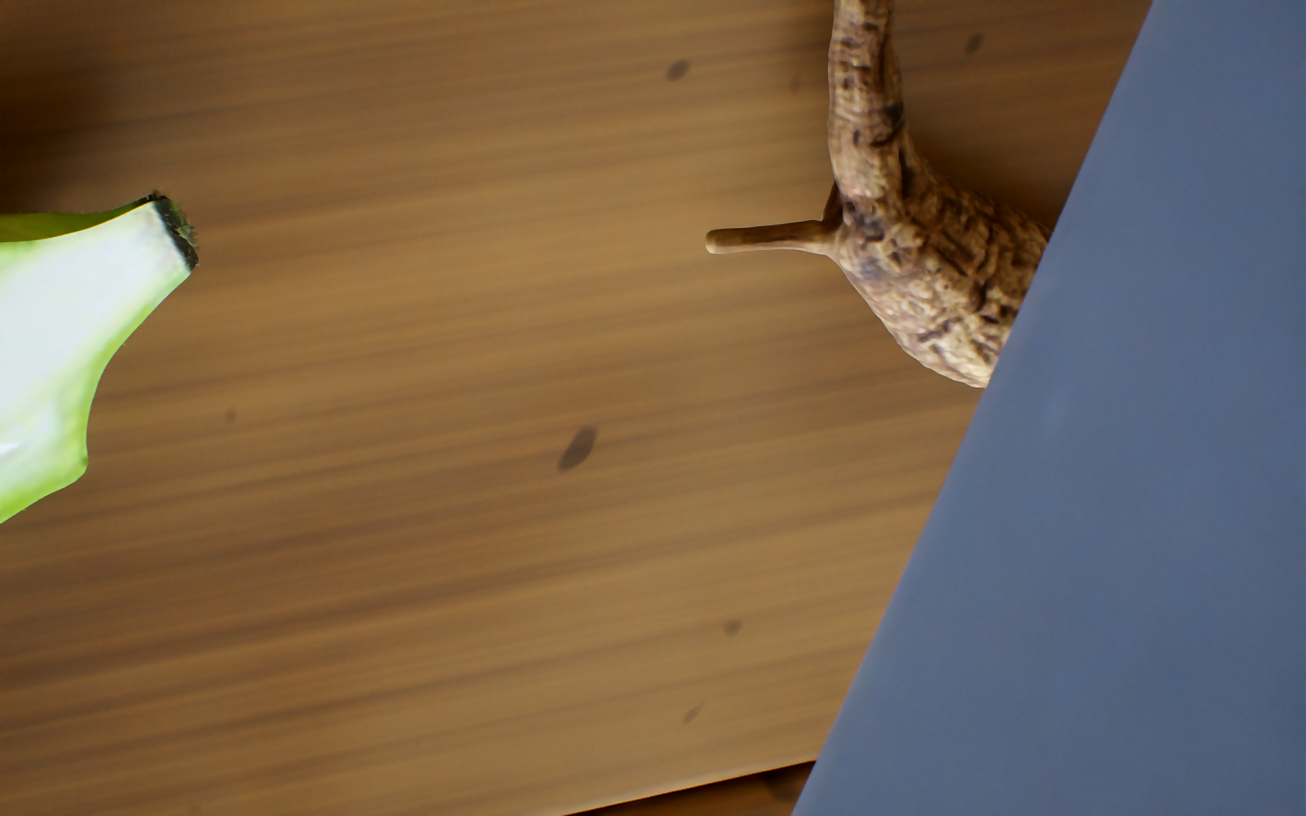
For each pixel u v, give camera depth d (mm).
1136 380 76
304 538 275
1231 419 72
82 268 241
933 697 81
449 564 282
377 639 282
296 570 276
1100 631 74
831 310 286
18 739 272
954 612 81
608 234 273
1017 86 284
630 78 267
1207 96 77
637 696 297
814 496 295
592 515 286
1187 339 74
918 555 85
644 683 296
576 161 269
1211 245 75
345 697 284
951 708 80
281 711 281
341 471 273
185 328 261
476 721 291
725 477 290
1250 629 68
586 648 292
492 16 260
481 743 292
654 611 293
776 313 284
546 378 277
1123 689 72
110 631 271
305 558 275
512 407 277
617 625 292
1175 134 78
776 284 283
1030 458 80
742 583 296
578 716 295
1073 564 76
